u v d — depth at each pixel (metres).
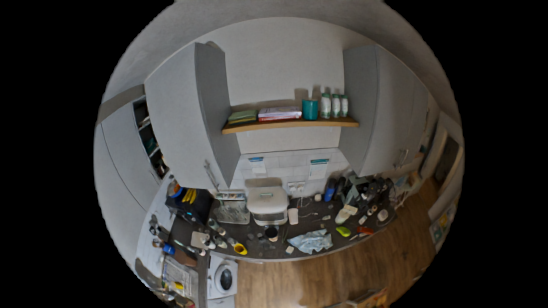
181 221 0.851
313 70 0.555
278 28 0.382
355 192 0.813
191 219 0.813
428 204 0.855
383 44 0.273
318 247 0.691
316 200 1.093
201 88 0.334
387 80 0.271
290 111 0.555
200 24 0.189
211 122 0.446
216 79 0.439
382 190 0.955
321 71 0.555
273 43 0.451
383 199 0.836
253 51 0.476
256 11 0.235
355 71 0.427
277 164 0.917
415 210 1.073
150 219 0.471
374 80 0.317
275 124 0.543
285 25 0.366
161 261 0.271
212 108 0.445
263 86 0.613
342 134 0.760
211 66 0.363
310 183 1.052
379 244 1.019
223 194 1.013
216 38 0.372
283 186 1.057
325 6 0.147
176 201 0.780
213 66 0.380
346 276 0.791
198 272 0.434
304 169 0.955
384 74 0.259
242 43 0.433
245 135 0.785
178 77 0.256
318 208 1.031
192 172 0.522
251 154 0.859
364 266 0.812
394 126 0.399
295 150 0.855
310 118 0.545
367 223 0.769
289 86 0.618
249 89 0.617
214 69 0.397
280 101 0.670
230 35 0.381
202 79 0.325
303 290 0.763
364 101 0.446
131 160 0.281
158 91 0.256
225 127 0.564
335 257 1.144
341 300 0.412
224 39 0.392
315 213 0.985
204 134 0.412
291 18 0.326
